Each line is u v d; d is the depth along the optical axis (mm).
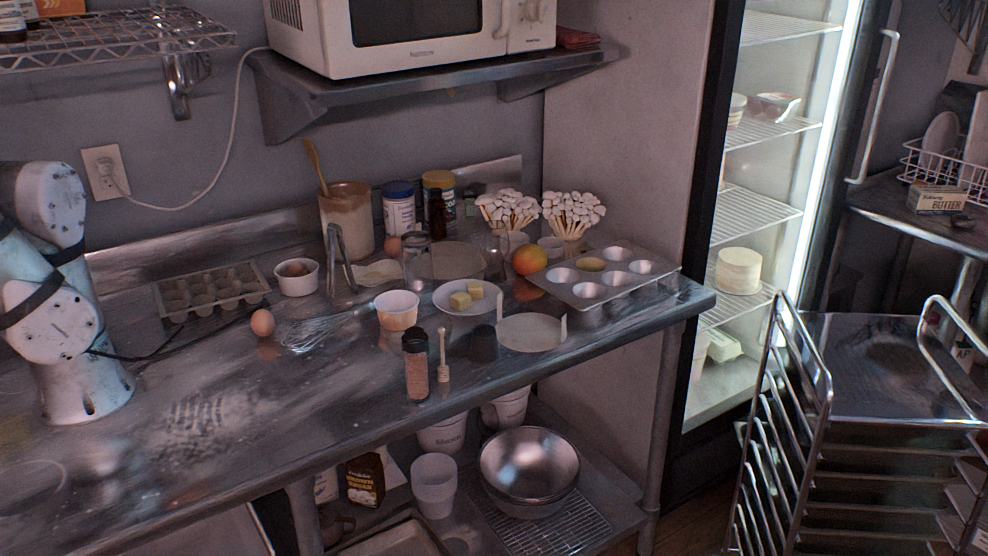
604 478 2003
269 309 1520
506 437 1950
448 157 1983
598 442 2282
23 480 1090
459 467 2042
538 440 1963
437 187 1773
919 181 2086
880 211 1957
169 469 1109
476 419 2222
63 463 1121
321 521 1773
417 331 1199
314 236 1802
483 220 1912
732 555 2068
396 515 1820
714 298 1574
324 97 1276
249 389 1282
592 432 2296
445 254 1738
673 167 1693
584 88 1883
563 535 1830
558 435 1932
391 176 1908
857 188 2131
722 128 1580
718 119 1561
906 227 1892
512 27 1448
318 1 1235
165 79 1517
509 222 1766
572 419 2377
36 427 1195
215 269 1606
